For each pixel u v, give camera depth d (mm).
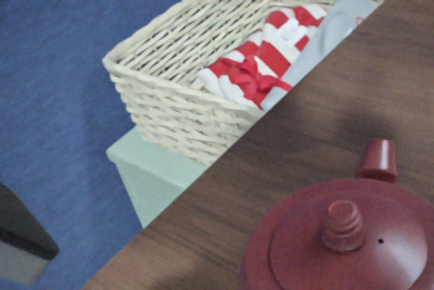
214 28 868
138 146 809
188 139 726
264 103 663
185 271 309
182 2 815
